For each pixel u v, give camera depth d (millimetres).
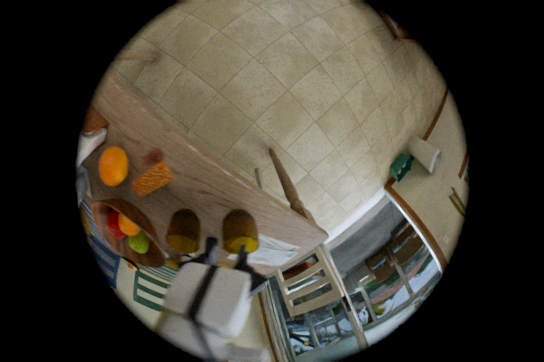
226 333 87
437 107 1177
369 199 1744
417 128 1304
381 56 799
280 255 496
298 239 477
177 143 245
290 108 983
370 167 1437
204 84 782
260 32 658
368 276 3567
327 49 773
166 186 284
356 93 986
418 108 1143
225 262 484
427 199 1110
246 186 326
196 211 335
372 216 2026
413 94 1032
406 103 1088
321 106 1010
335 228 1897
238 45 688
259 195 345
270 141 1086
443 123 1107
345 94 981
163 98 746
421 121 1258
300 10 572
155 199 294
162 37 485
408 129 1280
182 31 518
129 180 251
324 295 717
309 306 730
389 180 1657
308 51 774
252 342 1203
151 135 221
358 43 740
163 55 577
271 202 364
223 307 112
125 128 193
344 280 4072
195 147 266
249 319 1595
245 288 149
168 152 248
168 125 234
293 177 1293
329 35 706
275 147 1118
